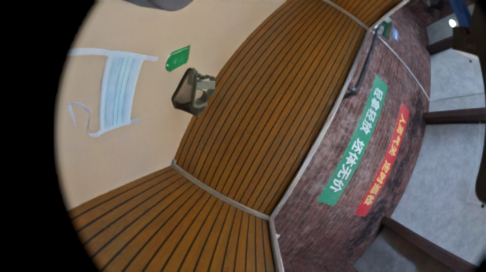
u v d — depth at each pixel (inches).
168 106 13.94
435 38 72.05
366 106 61.86
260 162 24.46
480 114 24.88
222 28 14.72
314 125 26.10
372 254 60.41
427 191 53.49
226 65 22.96
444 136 55.46
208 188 22.03
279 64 24.74
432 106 72.41
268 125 24.61
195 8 8.09
